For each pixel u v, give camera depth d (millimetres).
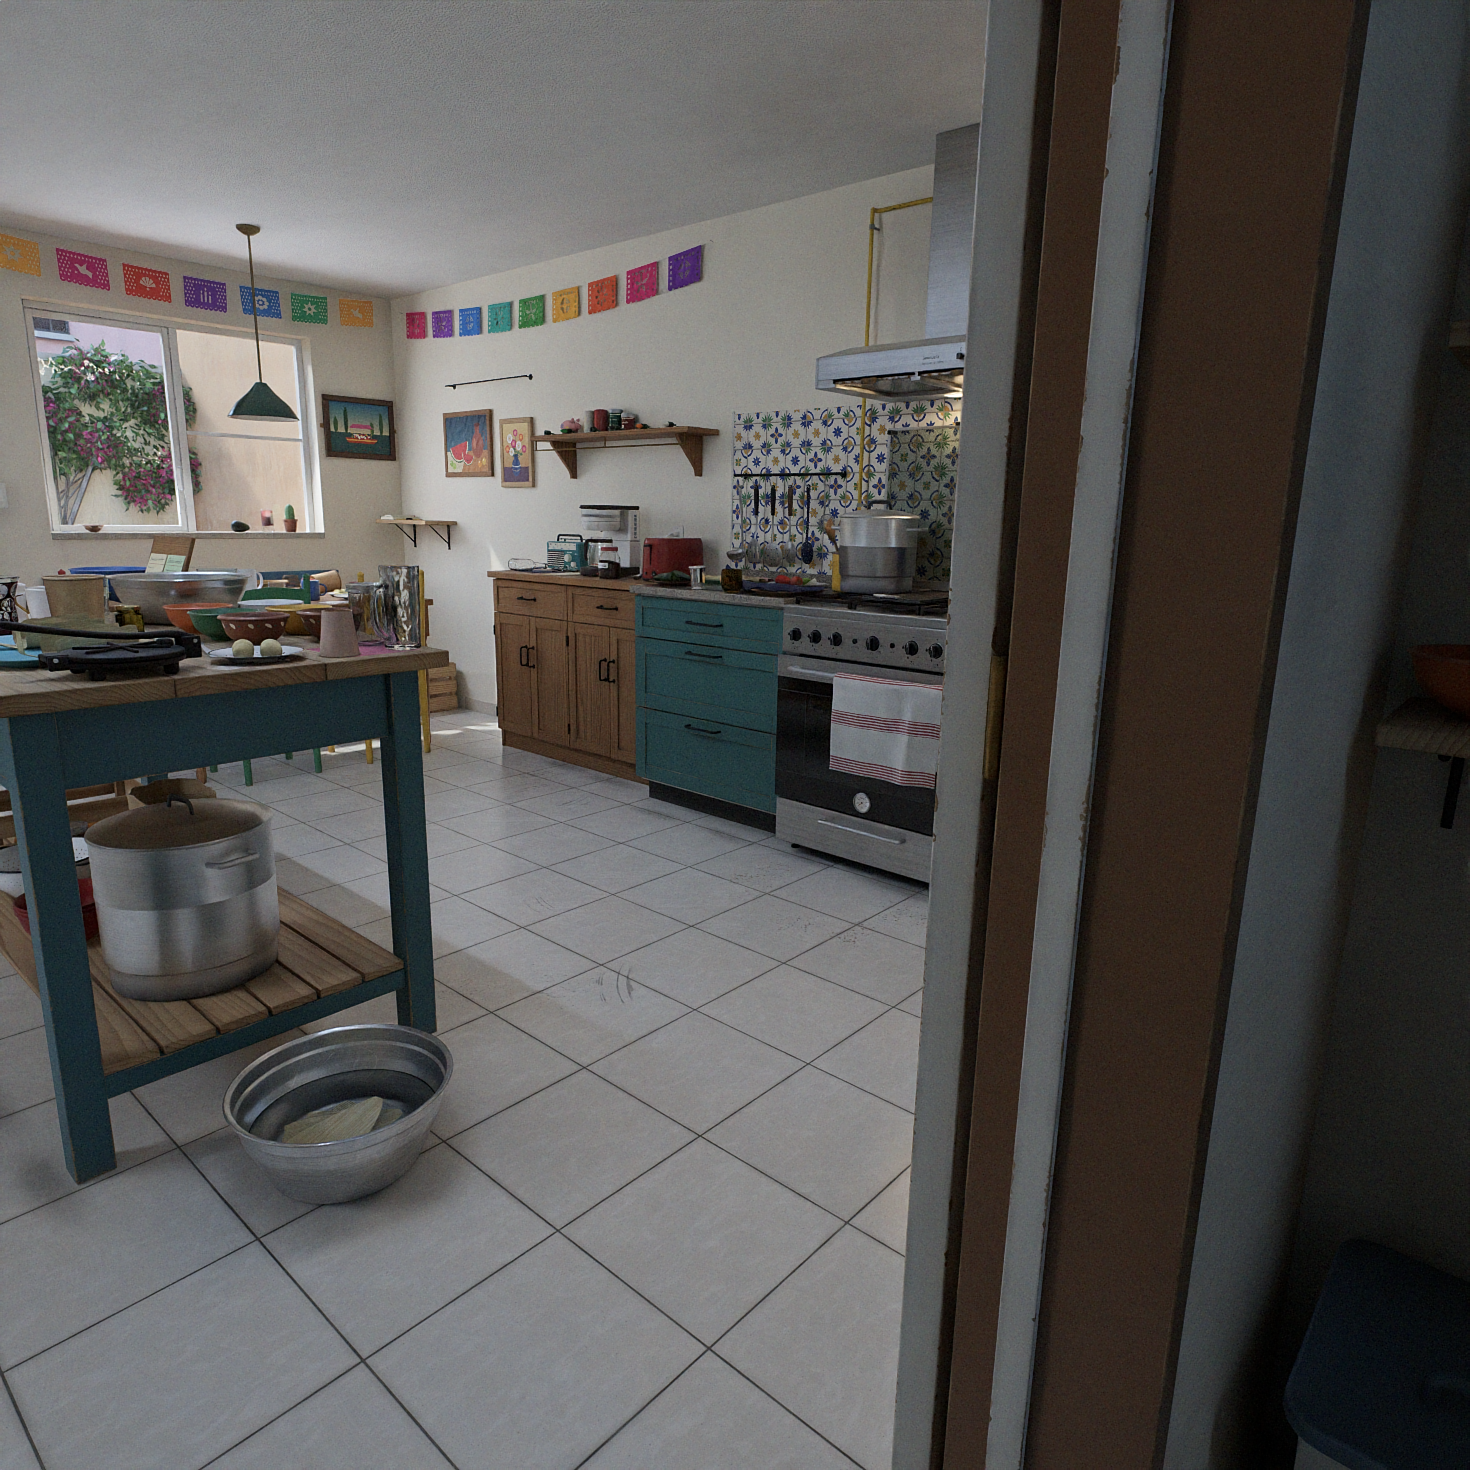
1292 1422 837
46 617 1999
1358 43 511
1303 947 870
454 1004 2377
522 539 5300
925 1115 798
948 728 728
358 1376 1353
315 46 2632
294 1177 1625
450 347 5473
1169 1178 657
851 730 3115
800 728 3346
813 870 3325
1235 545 571
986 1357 782
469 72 2771
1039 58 617
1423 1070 1042
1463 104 804
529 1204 1695
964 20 2431
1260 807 650
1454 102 773
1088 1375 722
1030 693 671
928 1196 810
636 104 2966
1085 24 583
